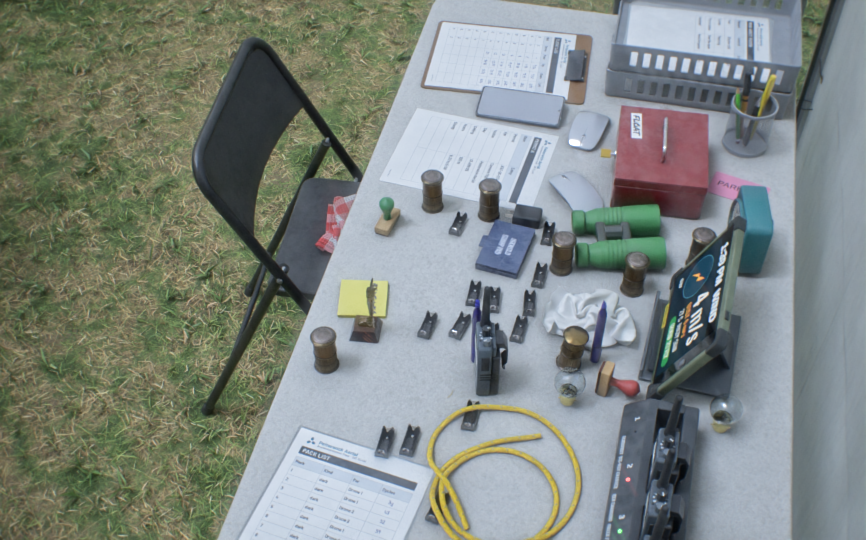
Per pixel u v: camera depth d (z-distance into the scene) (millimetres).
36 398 2545
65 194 3004
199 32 3519
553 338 1722
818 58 2450
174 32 3519
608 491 1535
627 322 1699
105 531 2313
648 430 1536
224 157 2037
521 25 2289
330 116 3235
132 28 3534
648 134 1931
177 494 2373
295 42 3483
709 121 2079
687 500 1460
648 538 1336
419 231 1881
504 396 1646
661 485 1377
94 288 2776
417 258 1838
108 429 2487
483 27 2277
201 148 1926
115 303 2742
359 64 3405
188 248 2871
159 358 2625
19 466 2421
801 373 2094
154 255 2854
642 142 1917
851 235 1864
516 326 1734
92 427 2491
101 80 3351
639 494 1466
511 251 1827
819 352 1964
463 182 1963
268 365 2611
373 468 1560
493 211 1880
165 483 2392
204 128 1959
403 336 1724
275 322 2701
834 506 1664
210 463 2426
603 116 2066
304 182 2386
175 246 2876
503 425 1611
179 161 3101
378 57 3430
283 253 2242
